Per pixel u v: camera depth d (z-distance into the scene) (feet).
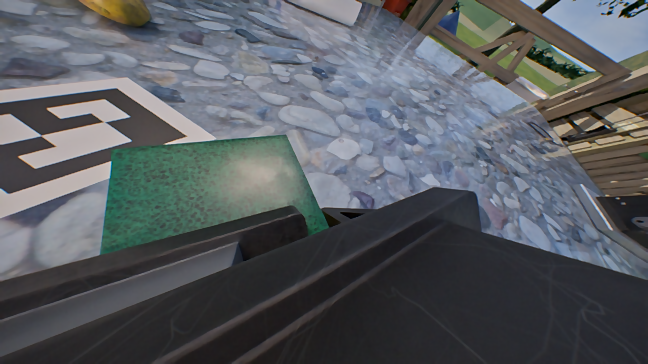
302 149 0.390
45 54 0.296
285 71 0.554
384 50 1.191
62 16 0.354
